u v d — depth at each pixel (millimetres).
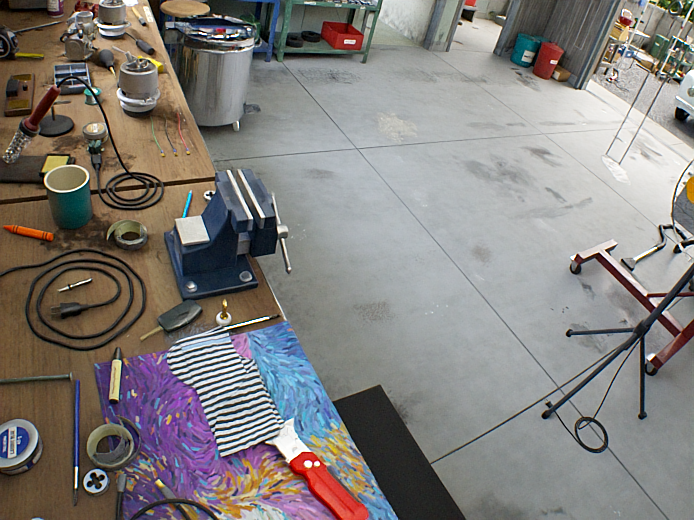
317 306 1880
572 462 1470
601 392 1769
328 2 3774
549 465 1451
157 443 516
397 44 5068
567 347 1962
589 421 1636
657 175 3912
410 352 1786
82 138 995
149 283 726
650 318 1503
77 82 1177
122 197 866
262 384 612
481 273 2270
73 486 439
